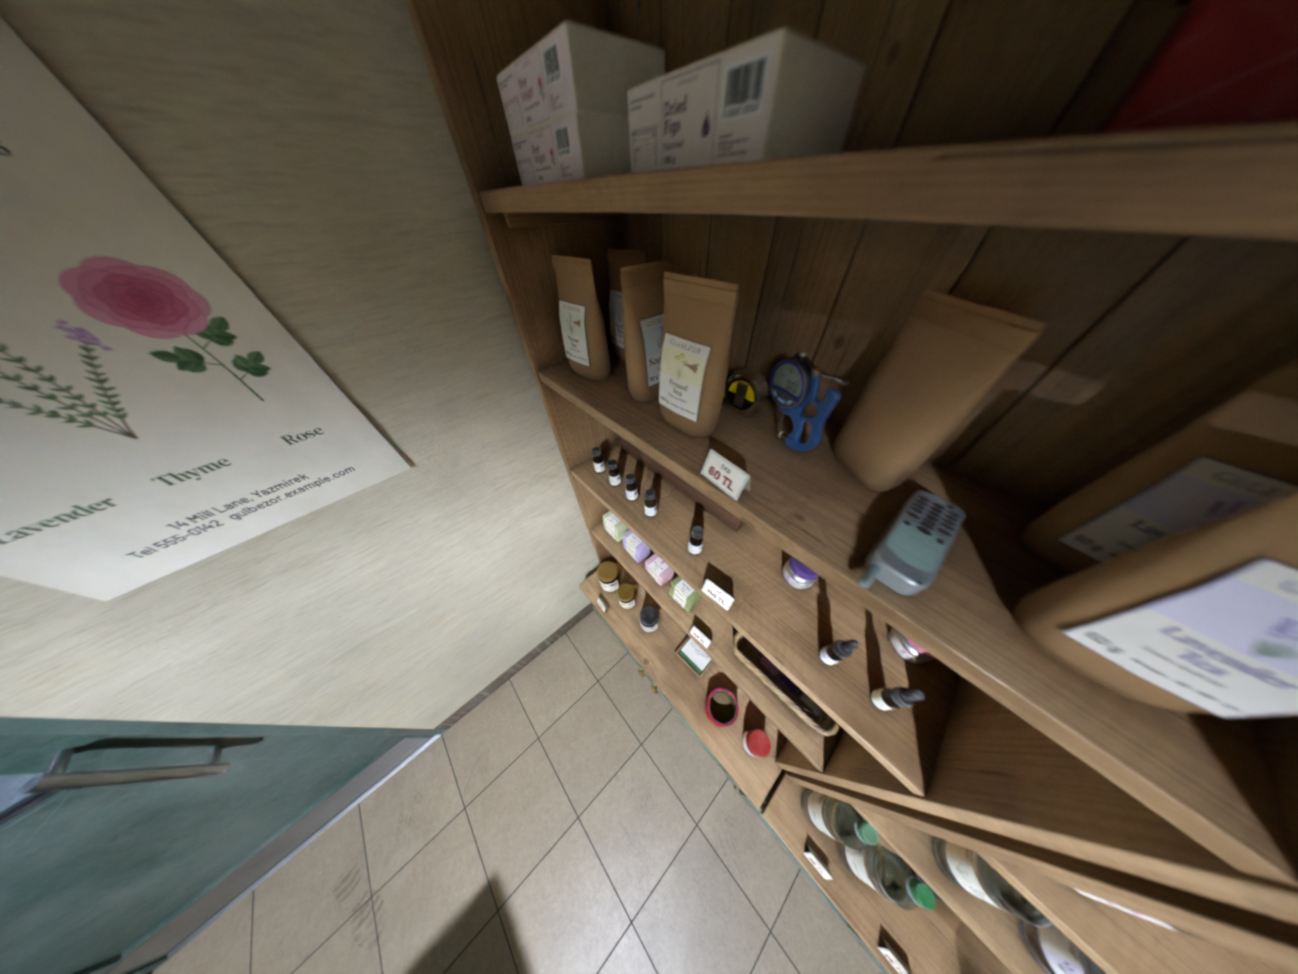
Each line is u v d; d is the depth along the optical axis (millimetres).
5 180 220
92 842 547
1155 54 112
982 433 319
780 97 157
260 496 432
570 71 227
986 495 318
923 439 262
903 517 271
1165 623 153
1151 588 155
